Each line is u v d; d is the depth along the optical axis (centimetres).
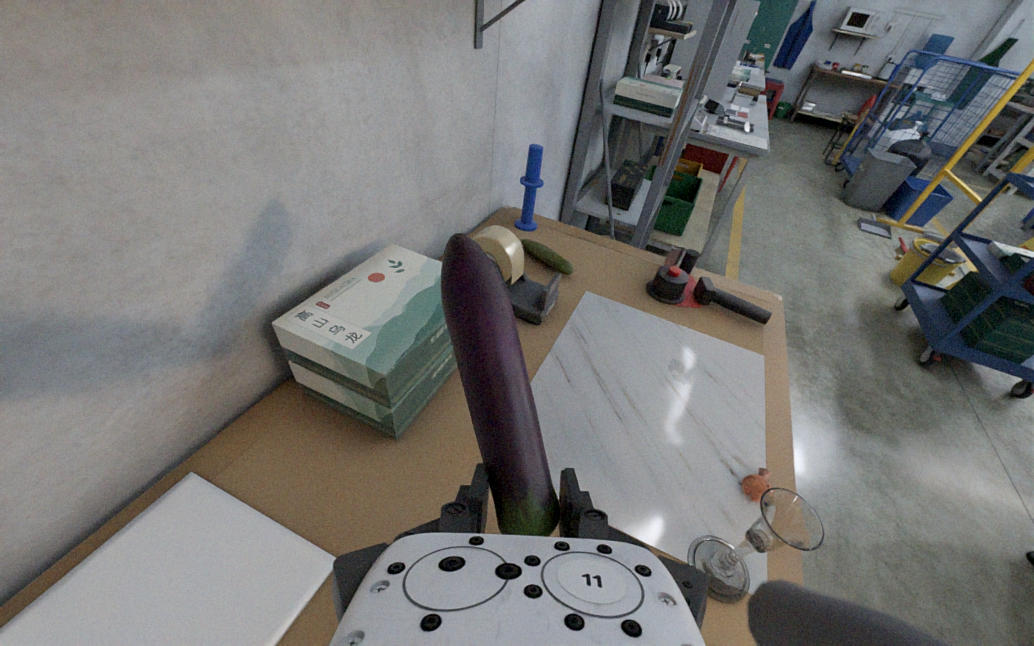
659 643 9.8
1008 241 377.3
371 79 55.6
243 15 38.9
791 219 342.7
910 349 226.3
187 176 39.6
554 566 12.4
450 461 53.9
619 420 62.6
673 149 140.3
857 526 142.2
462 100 77.1
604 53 131.6
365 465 51.9
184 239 41.5
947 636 120.1
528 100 103.5
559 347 72.8
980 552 141.5
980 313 207.0
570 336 75.4
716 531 51.8
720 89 262.5
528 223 102.6
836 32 595.1
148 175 36.7
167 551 41.7
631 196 171.8
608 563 12.9
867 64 602.0
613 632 10.0
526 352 70.9
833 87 632.0
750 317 84.5
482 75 80.1
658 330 80.3
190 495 45.9
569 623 10.0
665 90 145.0
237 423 53.6
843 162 448.9
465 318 25.6
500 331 25.1
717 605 45.6
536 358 70.1
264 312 53.7
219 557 42.0
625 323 80.5
